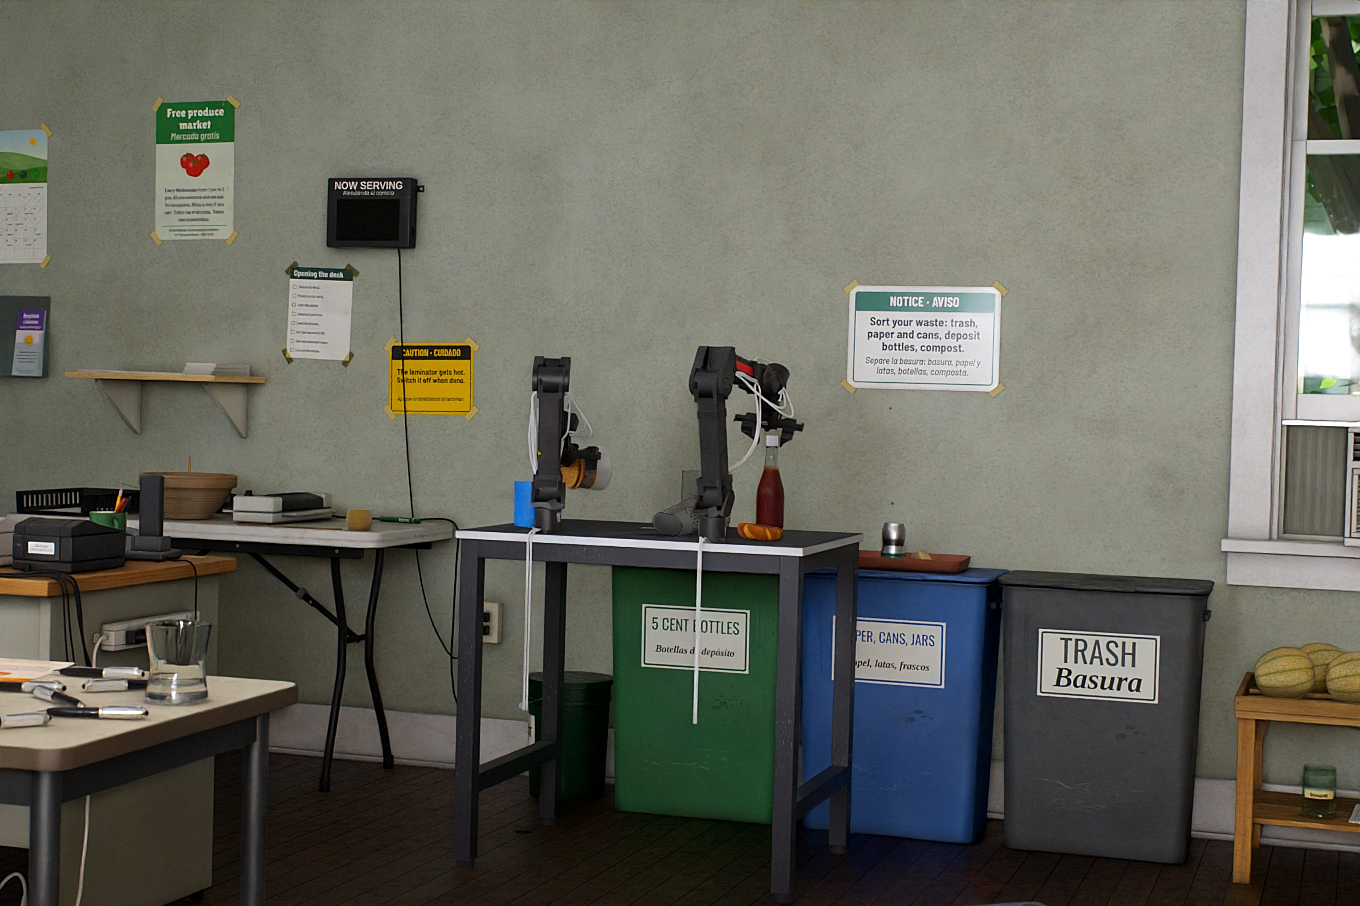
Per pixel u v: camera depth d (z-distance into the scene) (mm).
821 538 5011
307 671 6403
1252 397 5484
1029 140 5681
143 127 6562
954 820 5373
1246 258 5485
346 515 6354
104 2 6601
